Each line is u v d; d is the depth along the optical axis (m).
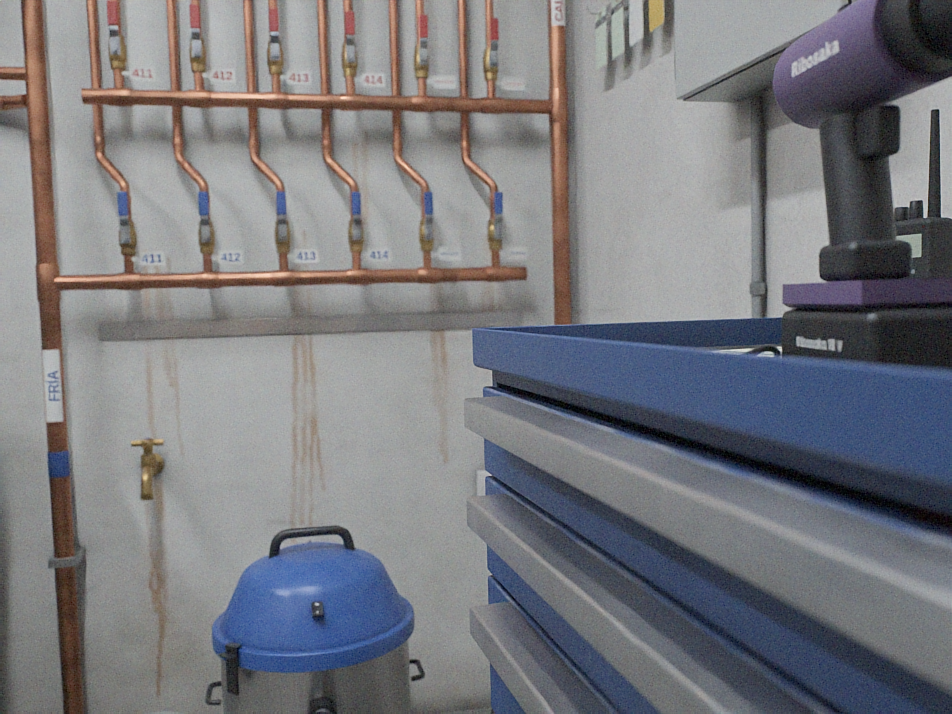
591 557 0.540
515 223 2.005
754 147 1.216
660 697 0.386
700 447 0.823
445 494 2.007
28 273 1.786
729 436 0.413
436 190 1.961
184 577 1.890
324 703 1.407
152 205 1.831
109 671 1.867
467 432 2.010
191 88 1.834
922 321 0.471
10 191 1.770
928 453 0.268
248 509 1.911
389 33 1.889
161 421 1.860
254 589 1.484
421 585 2.007
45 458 1.814
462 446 2.009
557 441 0.500
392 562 1.989
